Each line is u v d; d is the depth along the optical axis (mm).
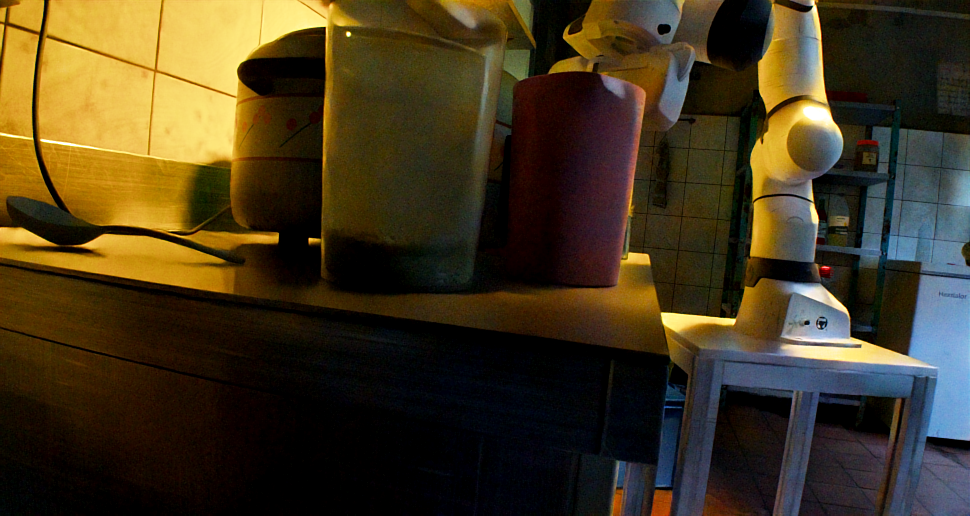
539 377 203
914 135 2953
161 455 271
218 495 262
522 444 216
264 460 253
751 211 2992
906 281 2603
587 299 335
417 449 231
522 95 425
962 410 2436
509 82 526
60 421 292
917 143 2950
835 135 876
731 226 3225
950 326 2443
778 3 930
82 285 265
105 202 619
